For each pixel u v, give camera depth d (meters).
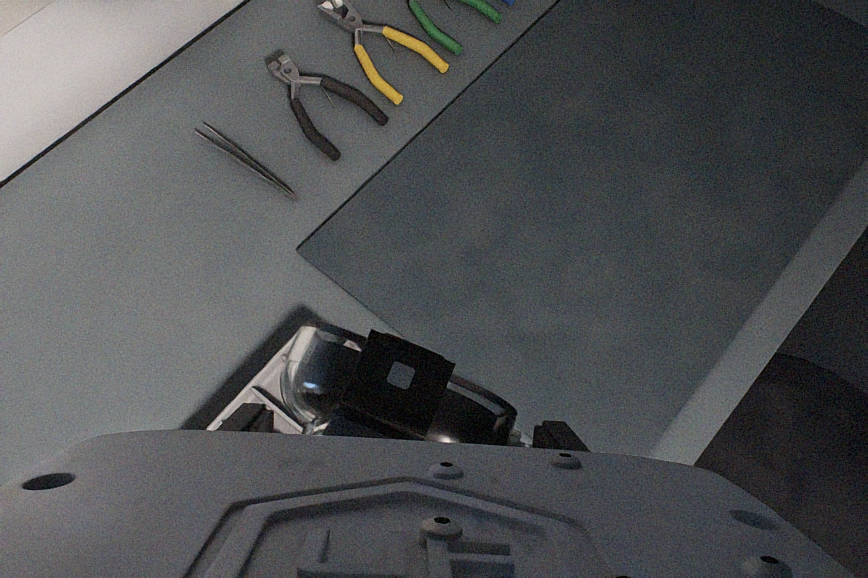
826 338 1.363
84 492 0.079
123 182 0.605
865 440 0.782
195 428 0.513
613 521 0.079
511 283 0.554
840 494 0.757
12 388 0.528
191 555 0.064
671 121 0.617
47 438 0.512
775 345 0.531
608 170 0.597
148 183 0.604
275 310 0.551
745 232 0.569
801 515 0.748
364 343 0.162
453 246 0.569
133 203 0.596
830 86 0.630
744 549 0.076
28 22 0.548
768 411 0.798
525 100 0.630
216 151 0.617
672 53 0.650
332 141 0.619
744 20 0.665
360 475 0.088
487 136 0.614
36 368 0.535
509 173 0.597
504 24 0.673
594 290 0.550
